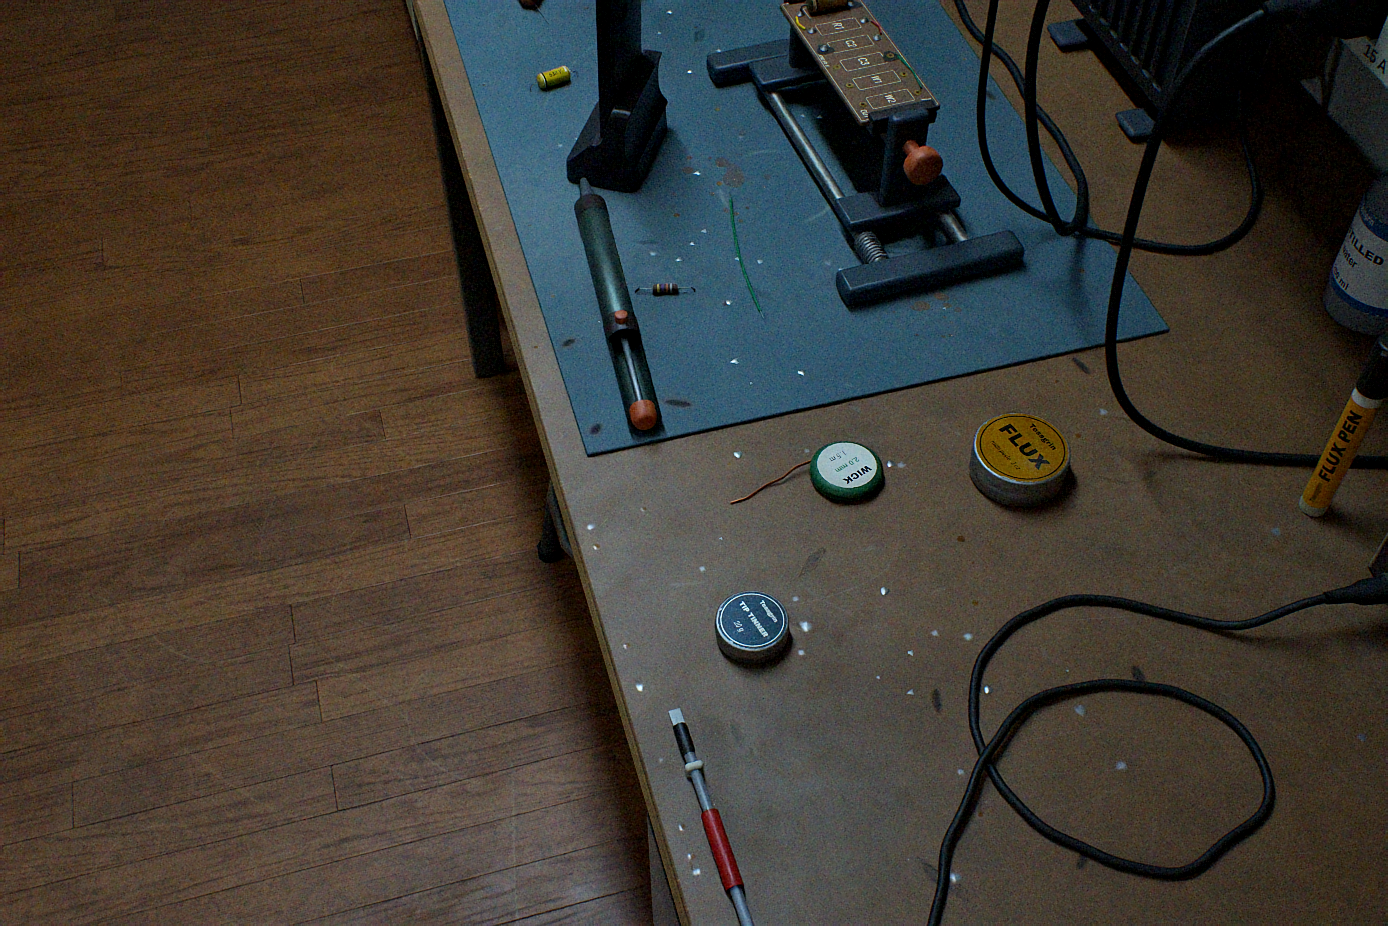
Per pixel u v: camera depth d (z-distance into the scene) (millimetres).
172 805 1578
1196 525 827
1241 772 727
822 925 678
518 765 1607
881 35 987
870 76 957
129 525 1825
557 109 1074
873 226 962
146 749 1622
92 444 1911
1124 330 923
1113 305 783
